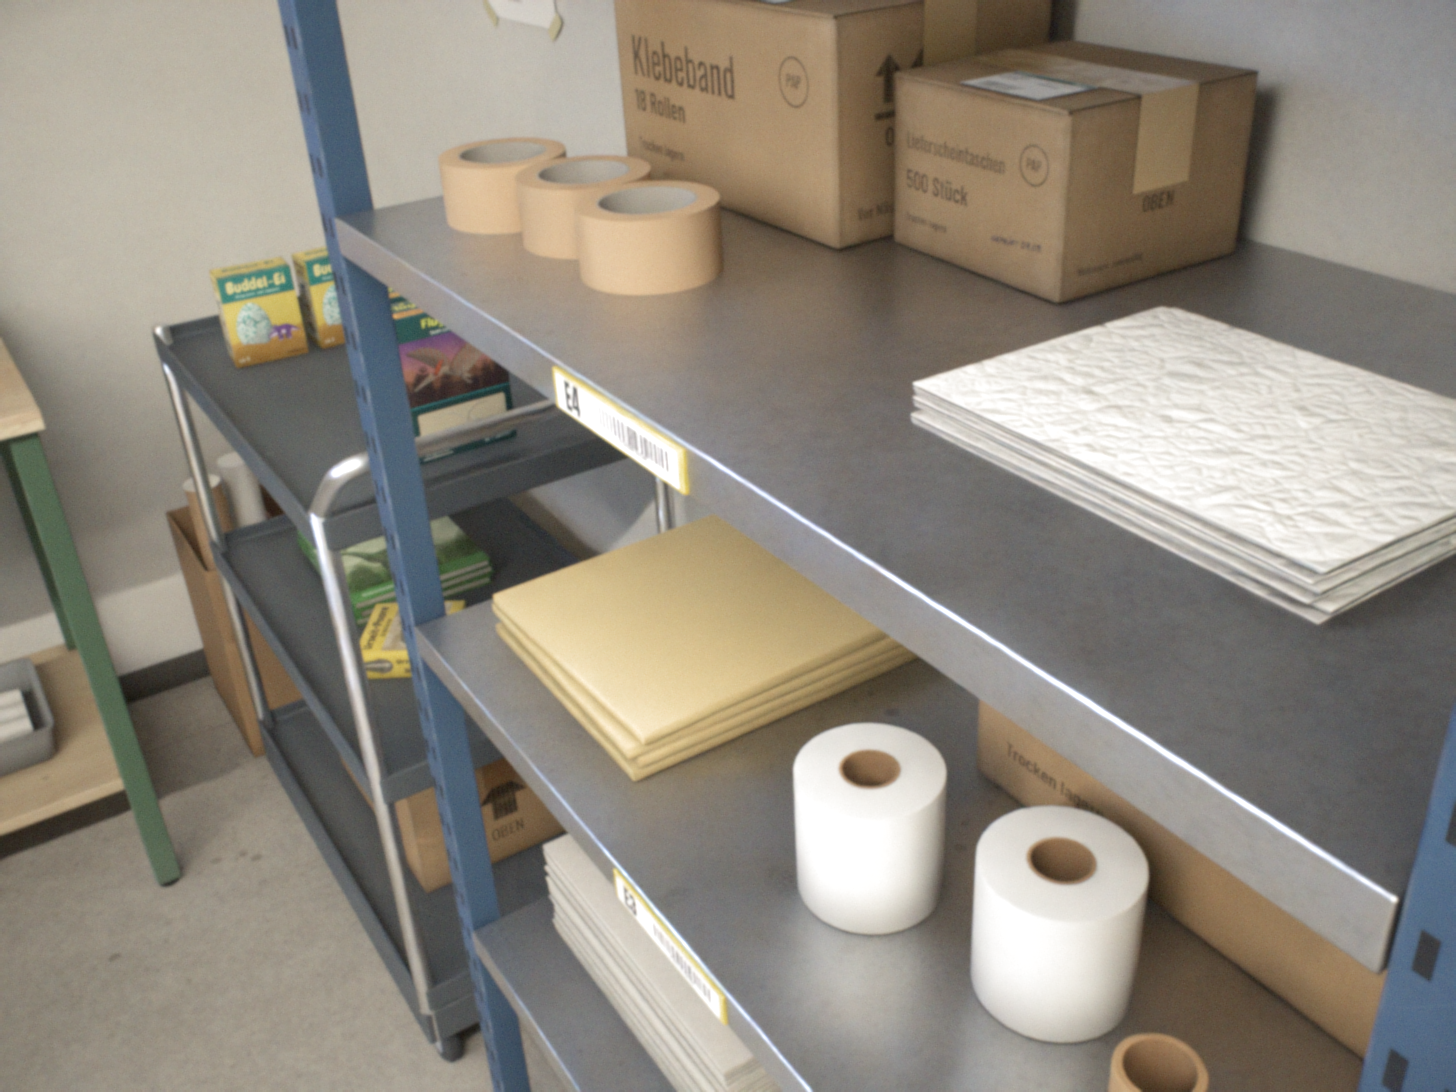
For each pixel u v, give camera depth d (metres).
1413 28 0.830
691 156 1.099
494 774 2.009
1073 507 0.625
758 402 0.747
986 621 0.546
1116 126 0.820
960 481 0.653
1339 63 0.876
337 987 2.142
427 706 1.364
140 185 2.482
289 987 2.147
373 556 2.111
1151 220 0.868
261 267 1.940
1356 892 0.416
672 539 1.339
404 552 1.279
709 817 1.051
